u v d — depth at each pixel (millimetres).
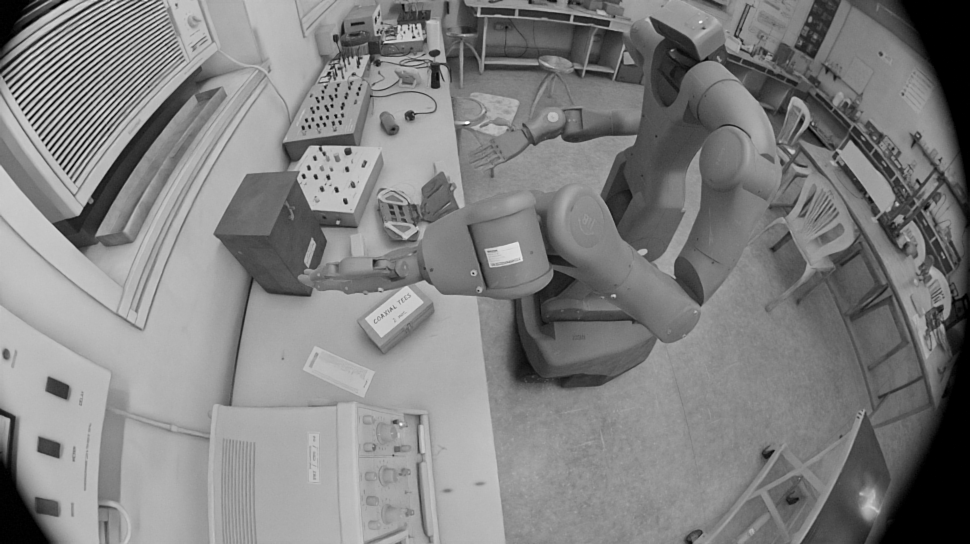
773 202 2006
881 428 893
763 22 2473
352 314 734
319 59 1301
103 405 216
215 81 751
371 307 746
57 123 236
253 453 389
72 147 281
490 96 2637
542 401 1299
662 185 614
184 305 511
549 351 1047
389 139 1109
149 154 508
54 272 213
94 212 383
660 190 616
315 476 351
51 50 164
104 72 316
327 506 325
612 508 1017
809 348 1355
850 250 1444
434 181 917
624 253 367
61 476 115
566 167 2147
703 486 1017
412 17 1803
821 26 2182
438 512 501
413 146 1085
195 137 568
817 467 919
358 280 350
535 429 1230
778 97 3078
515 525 1000
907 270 811
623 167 736
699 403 1252
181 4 453
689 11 354
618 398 1296
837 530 344
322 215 843
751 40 2745
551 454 1168
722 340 1434
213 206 629
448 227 316
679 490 1025
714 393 1273
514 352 1426
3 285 124
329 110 1065
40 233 186
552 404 1291
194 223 559
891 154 1772
